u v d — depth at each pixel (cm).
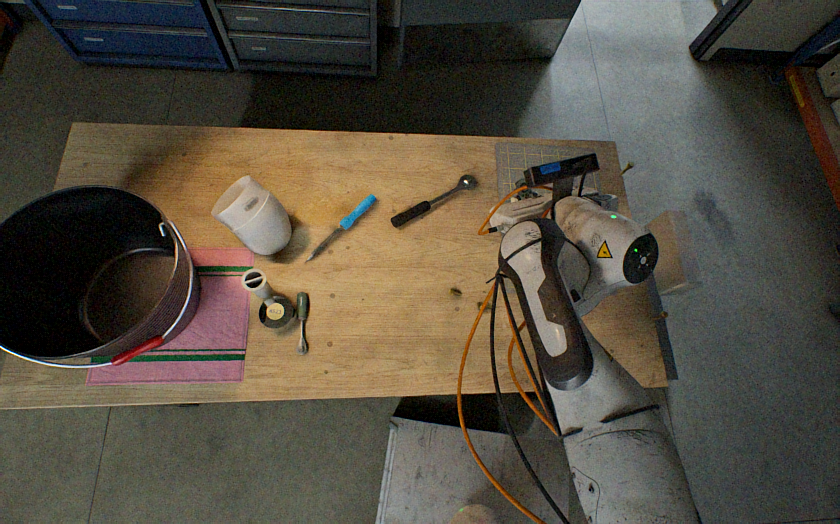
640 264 56.9
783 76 255.1
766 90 257.6
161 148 109.3
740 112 249.4
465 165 117.3
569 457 45.8
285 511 158.7
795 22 236.8
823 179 239.2
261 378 93.5
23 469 154.4
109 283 96.2
